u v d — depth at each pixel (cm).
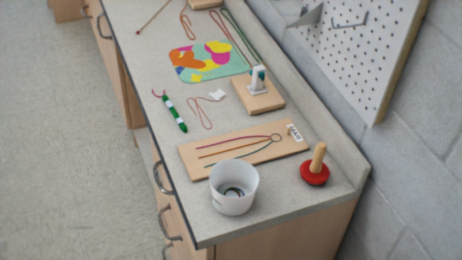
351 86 98.8
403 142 92.2
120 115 226.9
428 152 86.1
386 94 90.2
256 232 101.6
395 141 94.5
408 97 87.6
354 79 97.1
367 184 108.0
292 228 106.8
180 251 138.2
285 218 102.2
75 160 206.0
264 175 107.8
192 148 110.9
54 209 187.8
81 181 198.2
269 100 122.7
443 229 87.2
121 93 192.7
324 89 116.1
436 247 90.3
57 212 186.9
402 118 91.3
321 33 105.2
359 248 118.5
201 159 108.6
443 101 79.5
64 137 215.1
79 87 239.6
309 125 120.0
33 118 222.6
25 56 255.0
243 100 122.7
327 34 102.7
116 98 235.2
